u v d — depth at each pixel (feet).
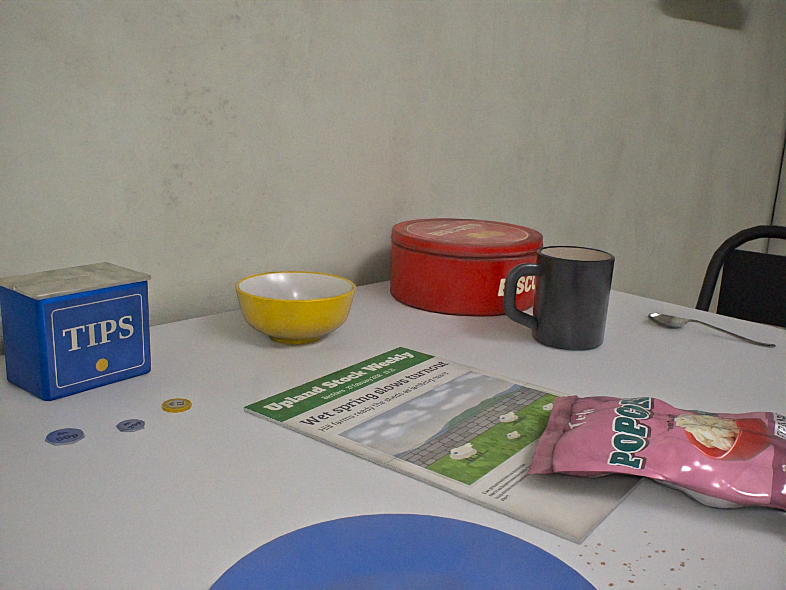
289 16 2.951
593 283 2.597
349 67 3.205
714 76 5.542
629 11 4.591
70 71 2.431
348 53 3.186
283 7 2.924
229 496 1.640
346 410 2.066
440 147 3.692
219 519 1.553
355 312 3.010
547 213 4.435
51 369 2.052
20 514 1.540
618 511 1.646
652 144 5.120
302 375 2.337
